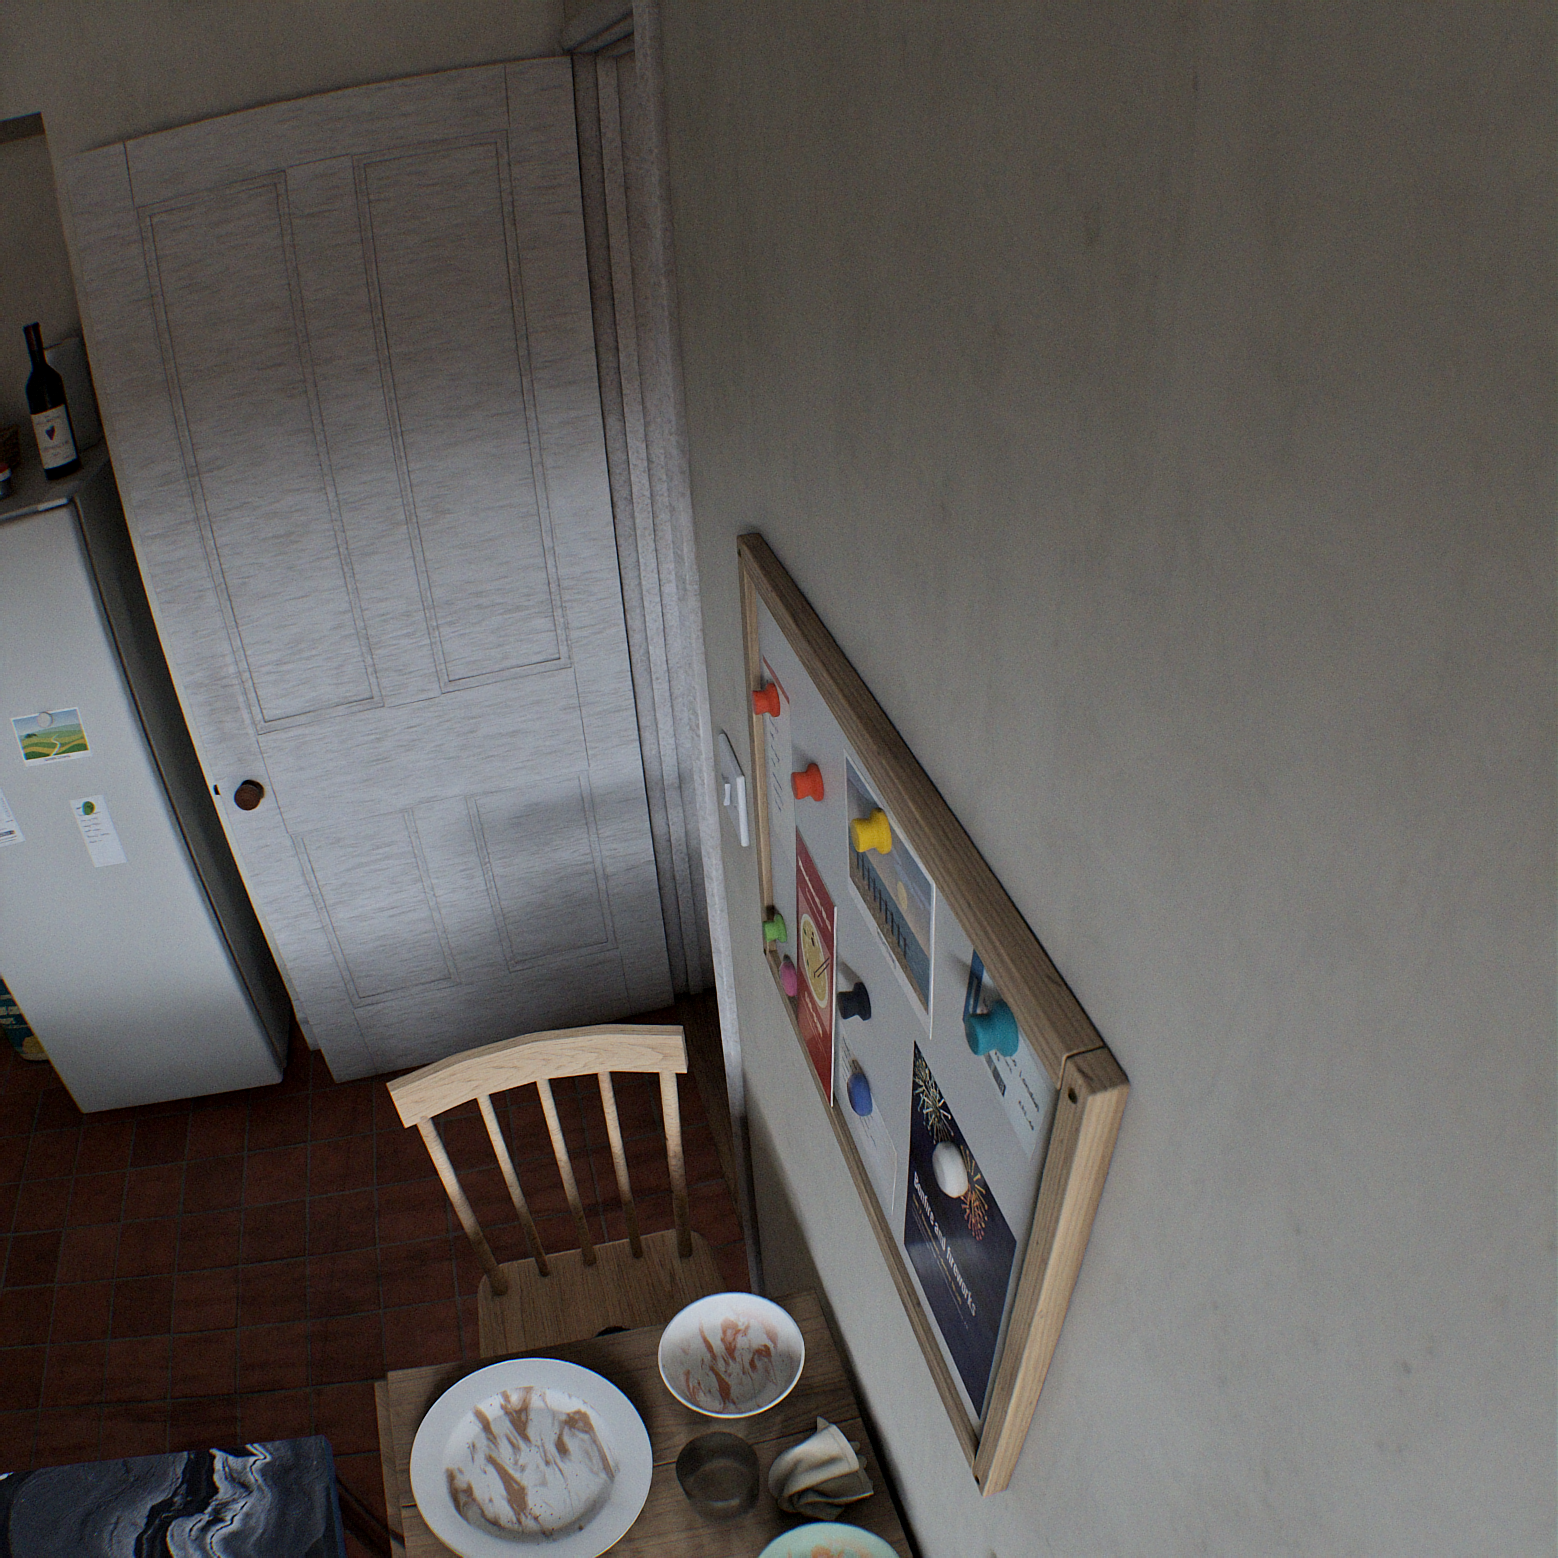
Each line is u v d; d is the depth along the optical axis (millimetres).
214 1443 1707
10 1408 1701
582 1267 1589
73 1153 2257
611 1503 1000
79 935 2041
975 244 394
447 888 2271
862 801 664
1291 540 262
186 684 1851
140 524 1670
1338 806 265
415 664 1987
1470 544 202
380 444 1751
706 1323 1160
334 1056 2412
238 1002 2243
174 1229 2108
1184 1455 395
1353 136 198
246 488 1719
